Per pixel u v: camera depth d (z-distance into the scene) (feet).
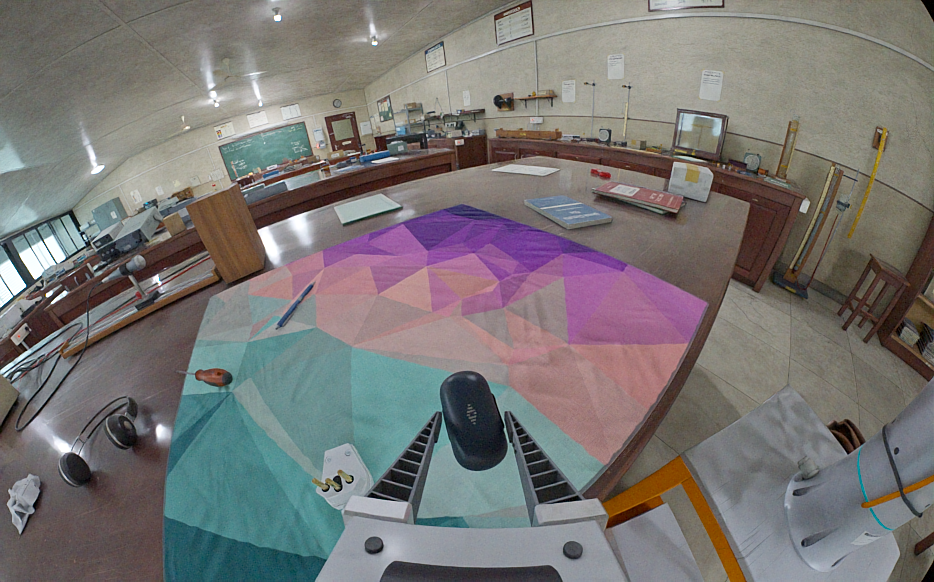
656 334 0.954
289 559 0.471
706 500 0.667
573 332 1.053
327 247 2.181
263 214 5.678
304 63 13.204
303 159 22.300
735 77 4.026
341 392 0.949
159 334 1.411
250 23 6.455
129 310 1.636
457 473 0.666
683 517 1.901
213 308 1.597
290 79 15.718
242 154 22.949
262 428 0.824
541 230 1.931
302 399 0.931
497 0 8.346
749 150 4.692
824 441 0.520
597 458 0.626
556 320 1.128
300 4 6.397
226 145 21.574
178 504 0.547
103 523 0.399
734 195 4.390
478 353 1.039
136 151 15.807
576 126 9.710
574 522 0.234
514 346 1.042
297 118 24.306
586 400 0.789
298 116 24.262
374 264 1.784
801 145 3.258
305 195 6.047
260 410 0.892
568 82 8.905
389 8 8.421
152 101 8.778
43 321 3.584
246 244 1.835
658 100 6.439
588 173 3.550
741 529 0.486
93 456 0.613
